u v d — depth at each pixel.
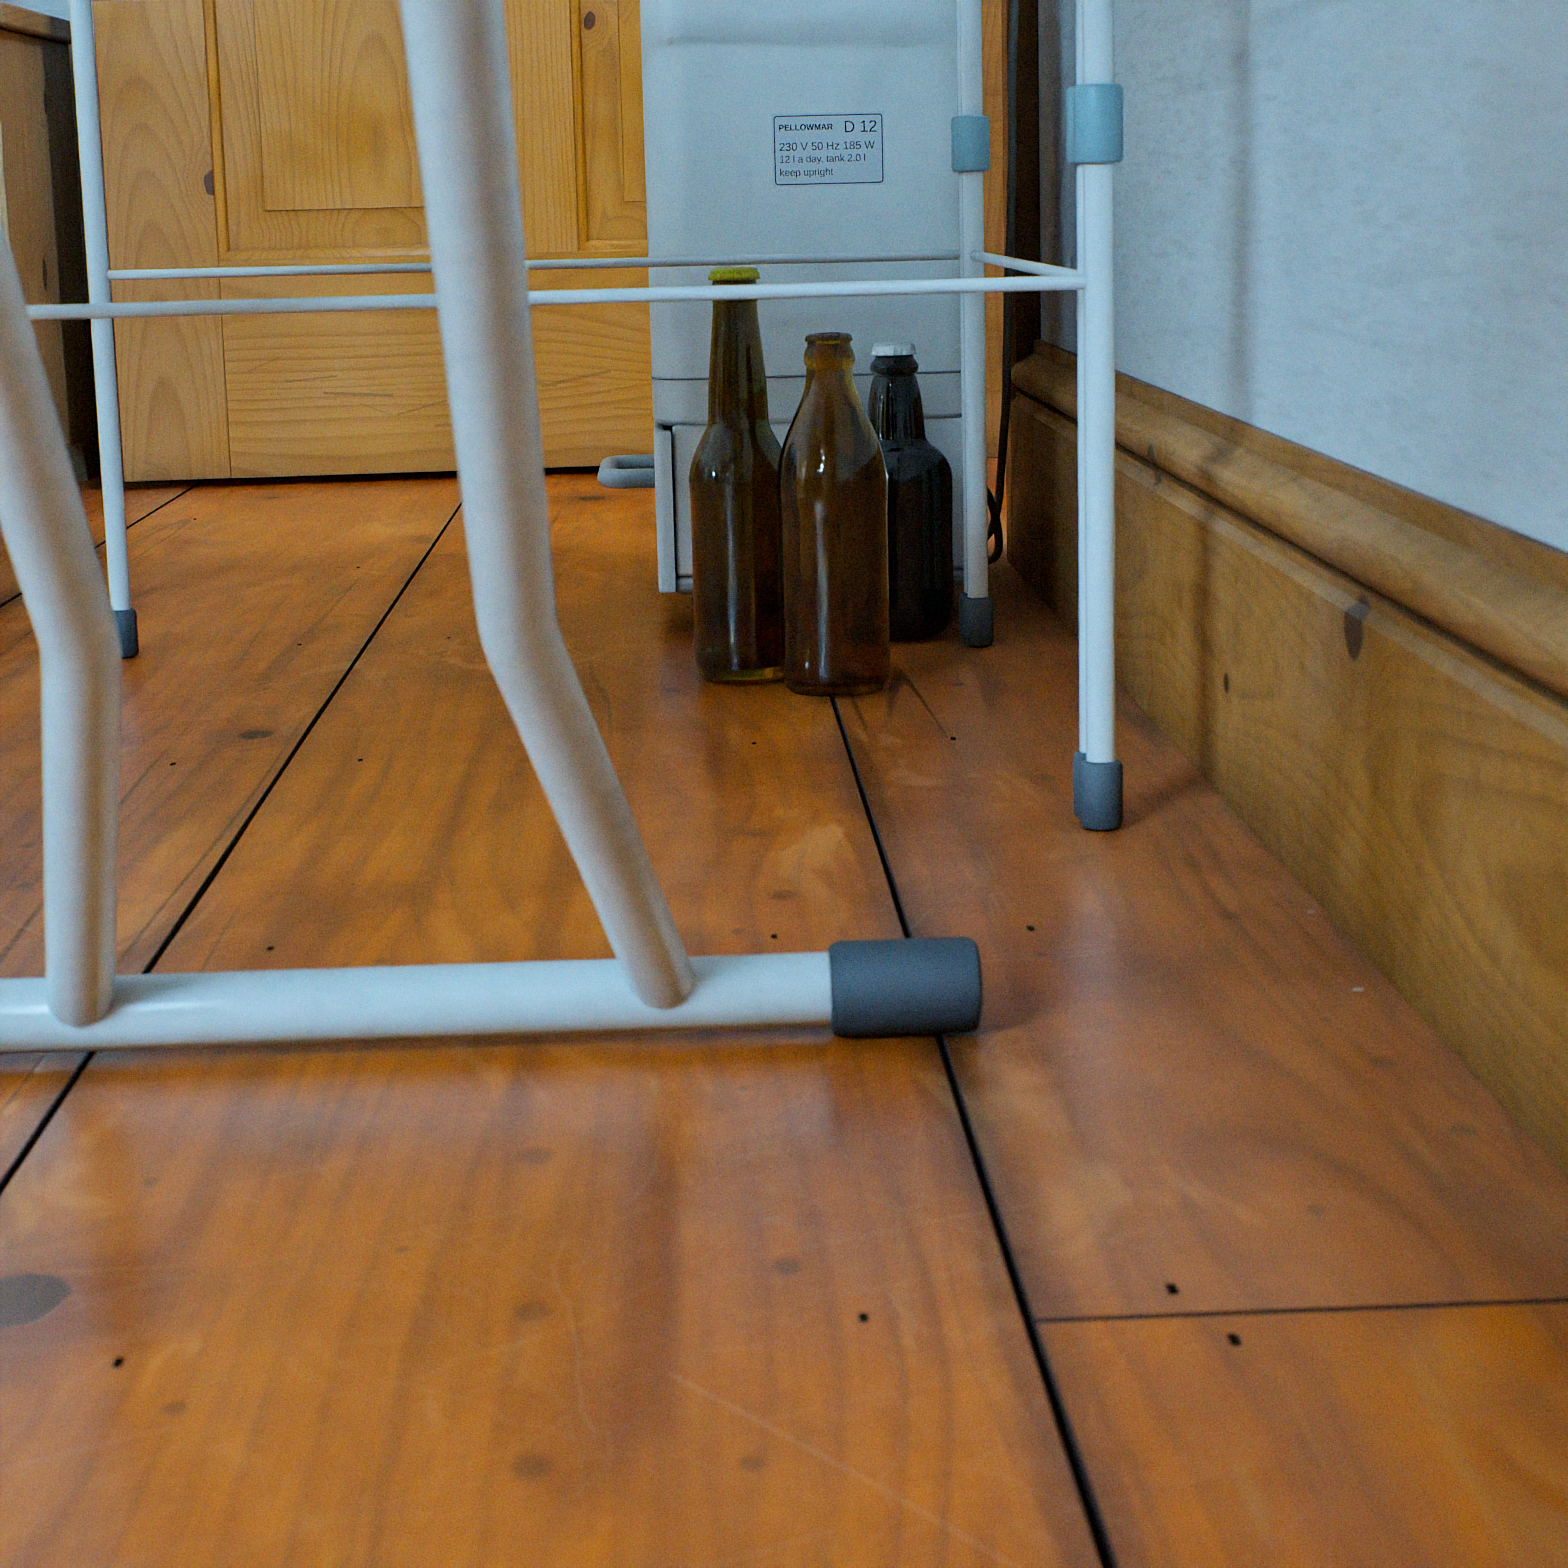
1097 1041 0.998
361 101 2.958
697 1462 0.675
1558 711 0.858
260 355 2.992
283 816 1.394
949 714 1.620
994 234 3.070
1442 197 1.040
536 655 0.833
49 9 3.100
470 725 1.621
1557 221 0.906
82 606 0.808
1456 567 0.986
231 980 0.994
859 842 1.308
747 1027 1.003
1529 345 0.940
